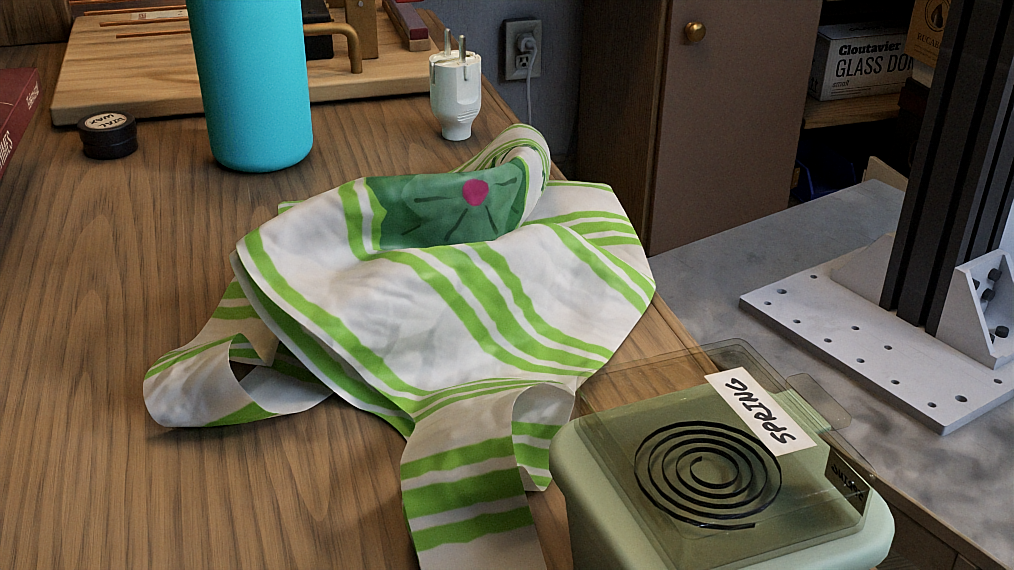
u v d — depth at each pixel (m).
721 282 0.966
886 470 0.742
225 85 0.643
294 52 0.651
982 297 0.868
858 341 0.866
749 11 1.660
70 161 0.698
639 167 1.810
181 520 0.408
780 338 0.887
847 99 1.900
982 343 0.833
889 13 1.959
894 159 1.843
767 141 1.802
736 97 1.737
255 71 0.638
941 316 0.860
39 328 0.524
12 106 0.611
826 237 1.043
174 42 0.853
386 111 0.779
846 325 0.887
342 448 0.446
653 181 1.789
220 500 0.418
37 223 0.621
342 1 0.938
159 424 0.459
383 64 0.810
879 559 0.312
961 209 0.814
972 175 0.797
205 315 0.535
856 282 0.928
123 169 0.687
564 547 0.397
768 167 1.832
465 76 0.701
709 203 1.835
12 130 0.600
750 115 1.764
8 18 0.889
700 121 1.741
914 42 1.727
